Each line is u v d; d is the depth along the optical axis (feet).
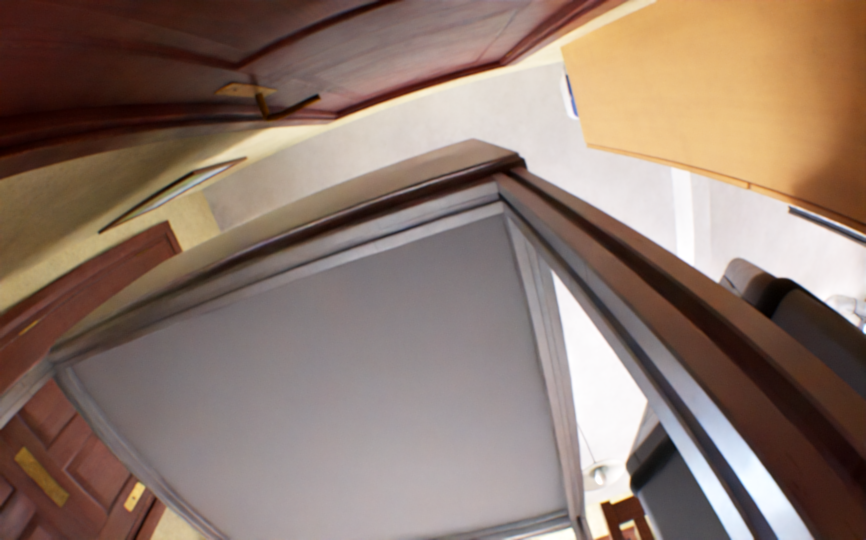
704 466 0.340
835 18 0.720
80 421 3.044
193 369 2.155
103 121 0.982
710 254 7.177
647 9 2.052
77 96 0.770
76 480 2.669
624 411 10.011
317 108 3.795
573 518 2.764
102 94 0.882
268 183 7.012
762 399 0.276
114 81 0.857
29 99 0.572
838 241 7.804
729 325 0.388
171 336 2.043
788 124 1.312
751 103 1.531
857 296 8.804
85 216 2.409
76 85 0.707
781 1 0.961
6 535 1.442
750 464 0.244
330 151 6.813
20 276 2.642
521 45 3.421
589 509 12.064
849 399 0.213
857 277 8.432
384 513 2.847
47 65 0.513
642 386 0.519
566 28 2.490
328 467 2.557
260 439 2.431
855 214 1.036
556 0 1.901
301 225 1.891
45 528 1.955
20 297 2.602
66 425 2.832
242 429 2.389
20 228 1.360
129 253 4.671
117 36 0.659
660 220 7.541
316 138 6.691
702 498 1.021
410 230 1.649
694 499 1.054
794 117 1.249
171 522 3.752
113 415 2.396
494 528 2.989
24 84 0.498
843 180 1.060
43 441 2.434
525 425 2.399
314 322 2.013
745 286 1.153
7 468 1.824
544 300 1.856
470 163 1.881
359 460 2.517
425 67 3.546
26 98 0.556
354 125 6.624
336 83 2.825
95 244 3.982
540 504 2.865
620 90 3.032
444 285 1.939
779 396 0.296
